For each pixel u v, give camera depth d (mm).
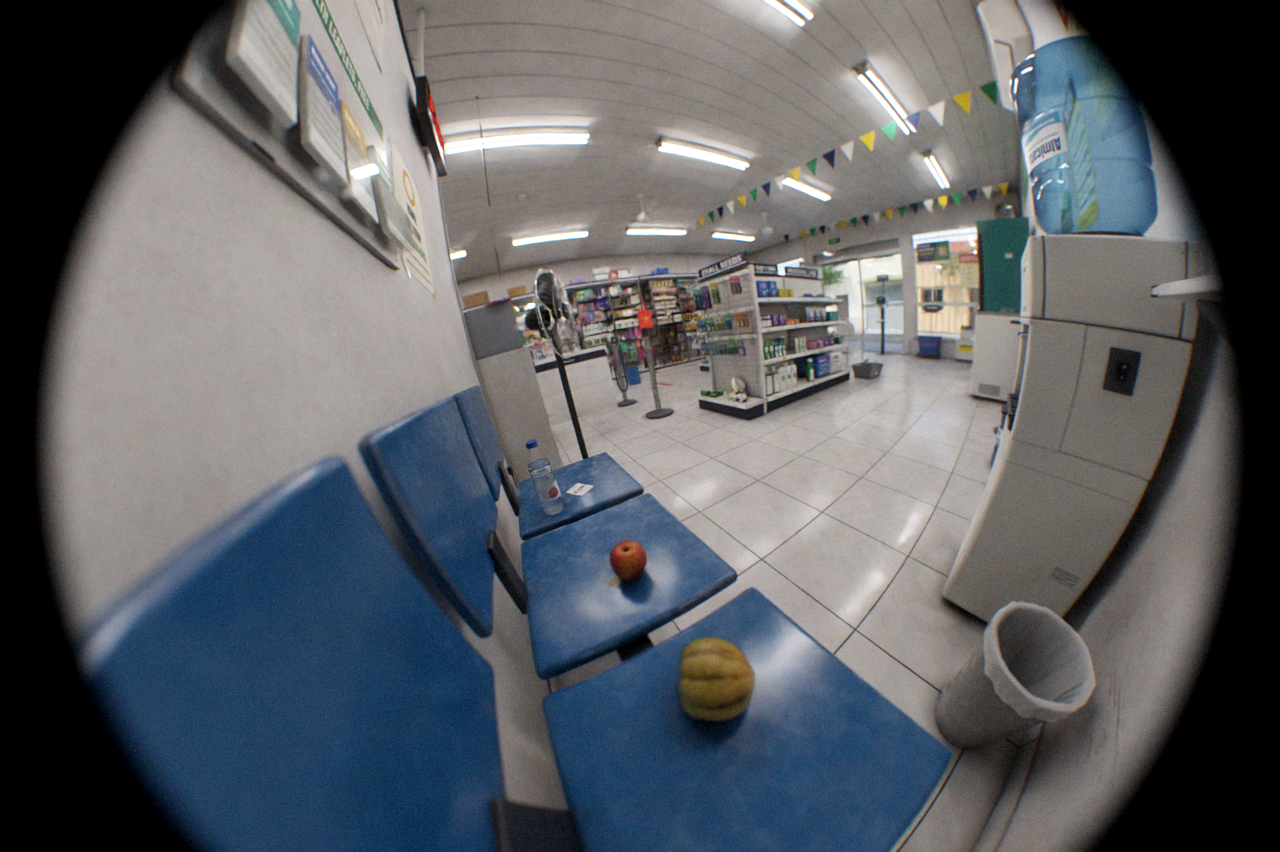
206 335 57
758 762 176
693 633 351
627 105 1366
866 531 880
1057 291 156
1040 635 168
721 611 375
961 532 674
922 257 3074
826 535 934
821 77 919
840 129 1480
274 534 65
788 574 828
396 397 376
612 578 484
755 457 1658
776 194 3122
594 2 474
